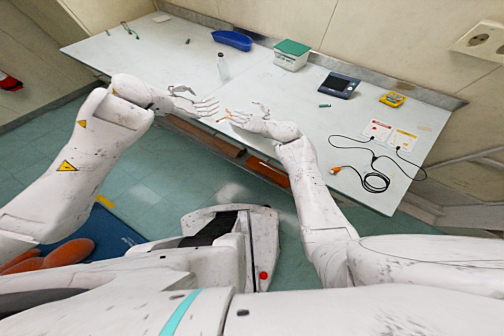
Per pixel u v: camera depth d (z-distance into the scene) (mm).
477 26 474
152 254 225
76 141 291
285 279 1102
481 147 780
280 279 1101
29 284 113
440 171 1025
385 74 720
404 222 1269
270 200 1332
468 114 695
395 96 708
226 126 660
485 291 52
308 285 1089
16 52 1326
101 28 958
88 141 293
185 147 1544
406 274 66
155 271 104
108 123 296
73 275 119
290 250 1177
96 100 275
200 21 972
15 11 1204
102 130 296
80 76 1703
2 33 1226
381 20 588
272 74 801
